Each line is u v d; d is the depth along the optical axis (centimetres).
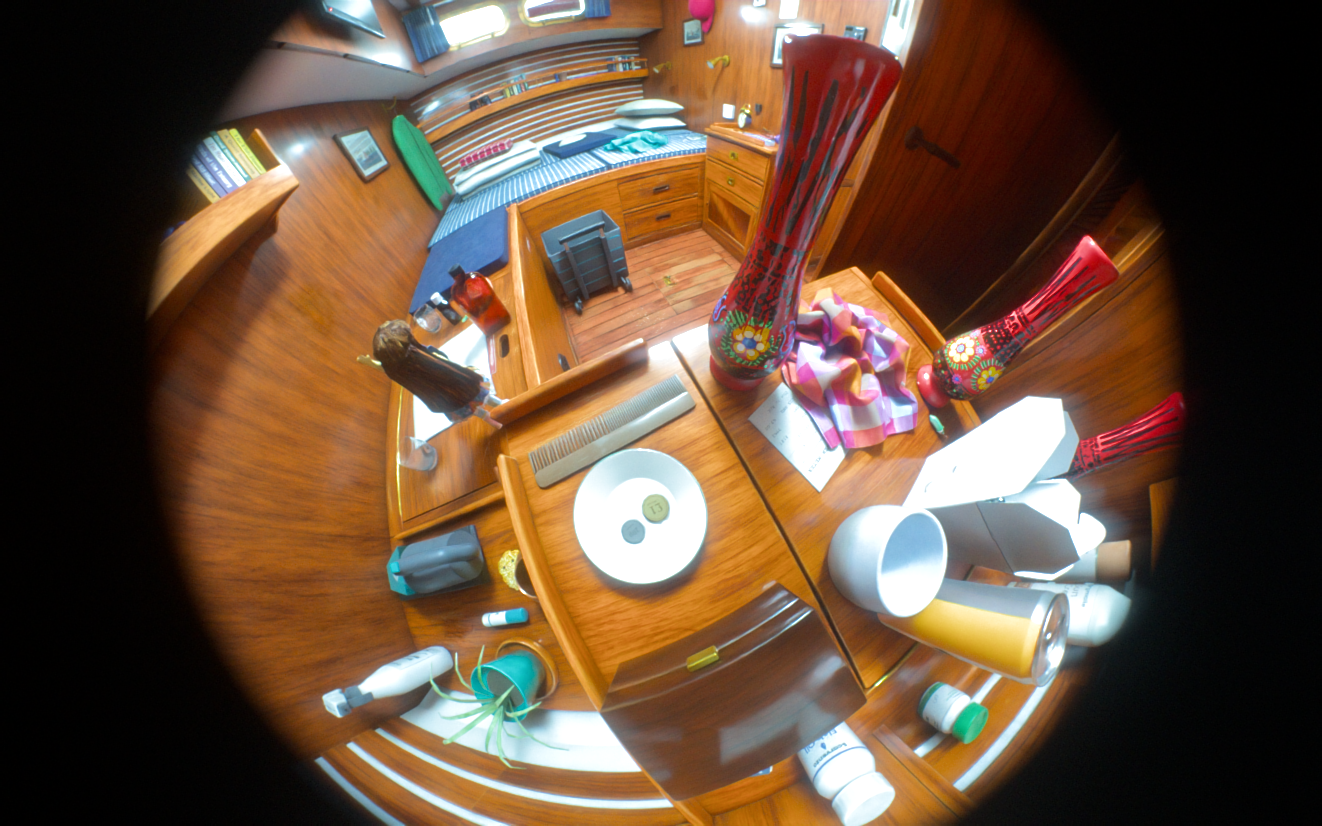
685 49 88.1
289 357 19.7
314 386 26.1
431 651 21.2
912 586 10.2
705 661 10.2
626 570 16.2
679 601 16.3
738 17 49.3
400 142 55.5
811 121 5.6
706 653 10.8
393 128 49.4
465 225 88.5
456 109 88.4
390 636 19.4
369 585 22.4
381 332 19.5
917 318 25.4
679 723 7.5
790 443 21.6
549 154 135.3
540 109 128.7
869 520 13.1
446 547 23.9
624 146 110.1
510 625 28.7
